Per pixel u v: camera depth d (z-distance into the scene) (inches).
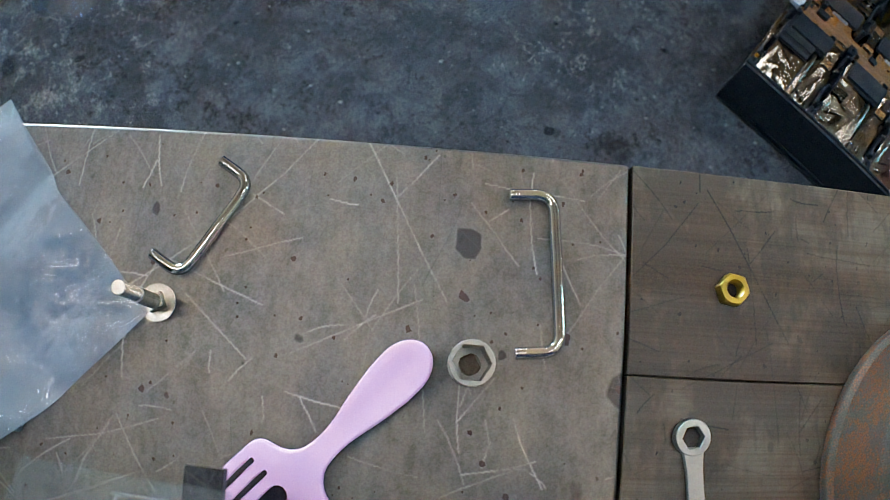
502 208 17.62
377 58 56.92
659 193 17.80
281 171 17.71
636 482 16.25
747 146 56.17
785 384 16.82
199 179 17.62
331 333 16.87
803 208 17.81
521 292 17.18
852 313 17.23
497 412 16.56
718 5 58.87
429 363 15.98
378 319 16.97
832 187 53.71
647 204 17.73
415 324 16.96
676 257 17.45
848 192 17.95
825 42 51.92
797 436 16.52
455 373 15.26
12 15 57.51
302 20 57.57
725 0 59.00
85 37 57.01
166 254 17.19
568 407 16.61
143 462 16.09
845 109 51.22
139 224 17.34
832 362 16.94
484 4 58.24
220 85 56.16
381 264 17.26
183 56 56.71
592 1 58.54
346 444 15.59
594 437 16.47
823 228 17.71
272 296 17.03
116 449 16.13
